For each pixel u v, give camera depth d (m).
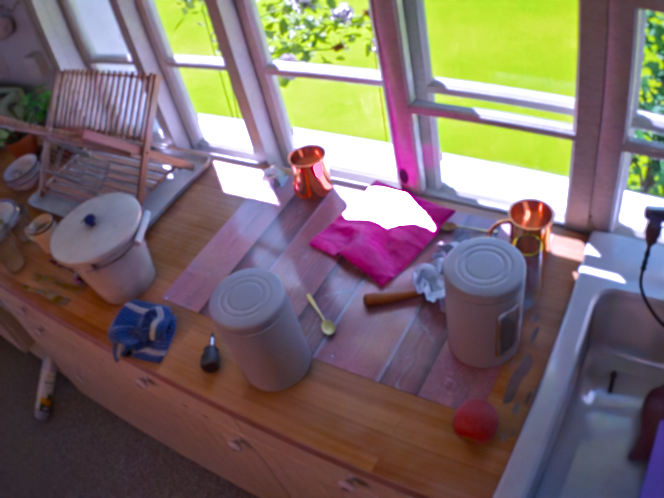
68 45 1.646
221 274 1.218
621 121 0.905
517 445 0.820
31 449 1.933
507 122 1.035
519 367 0.931
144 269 1.197
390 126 1.230
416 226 1.176
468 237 1.132
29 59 1.713
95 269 1.081
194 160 1.546
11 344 2.354
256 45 1.323
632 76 0.840
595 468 0.921
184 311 1.163
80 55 1.699
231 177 1.463
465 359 0.946
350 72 1.258
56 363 1.811
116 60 1.632
